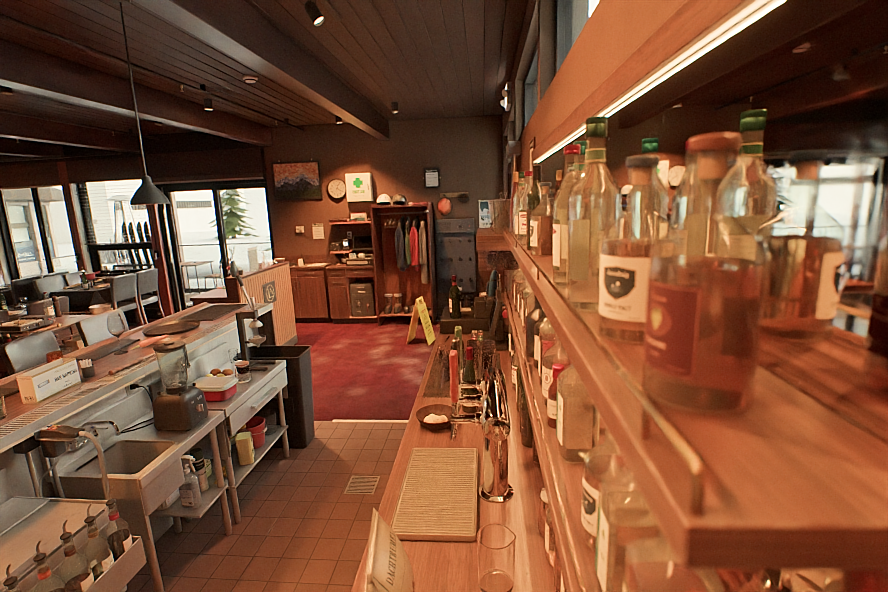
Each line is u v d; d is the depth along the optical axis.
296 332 6.801
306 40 3.414
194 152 7.135
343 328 6.928
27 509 1.672
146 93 4.419
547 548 1.175
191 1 2.193
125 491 1.894
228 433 2.613
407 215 7.172
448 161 6.966
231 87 4.647
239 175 7.200
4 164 7.541
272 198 7.299
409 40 3.509
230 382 2.656
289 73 3.336
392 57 3.909
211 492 2.500
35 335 3.086
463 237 7.112
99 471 2.083
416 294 7.424
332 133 7.015
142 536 1.936
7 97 4.541
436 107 6.096
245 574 2.320
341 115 4.927
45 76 3.360
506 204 3.200
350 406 4.246
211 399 2.614
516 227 2.003
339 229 7.313
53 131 5.670
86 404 1.981
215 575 2.317
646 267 0.551
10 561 1.426
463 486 1.479
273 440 3.164
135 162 7.359
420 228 6.661
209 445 2.549
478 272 7.282
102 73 3.890
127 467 2.233
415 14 3.019
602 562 0.596
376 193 7.152
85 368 2.179
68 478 1.905
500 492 1.442
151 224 7.552
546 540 1.177
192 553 2.473
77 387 2.073
